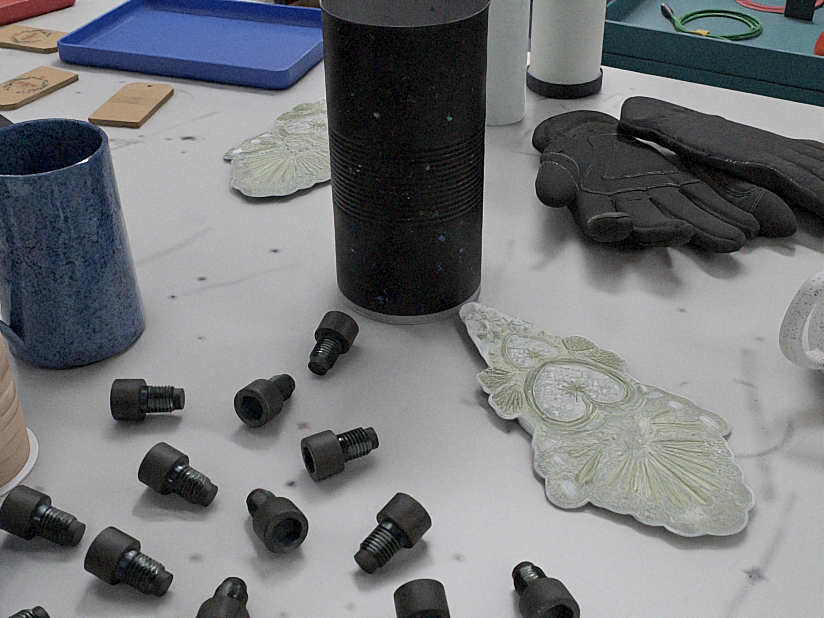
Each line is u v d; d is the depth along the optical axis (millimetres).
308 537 546
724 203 795
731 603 508
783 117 971
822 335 620
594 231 739
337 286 737
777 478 579
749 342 683
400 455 597
